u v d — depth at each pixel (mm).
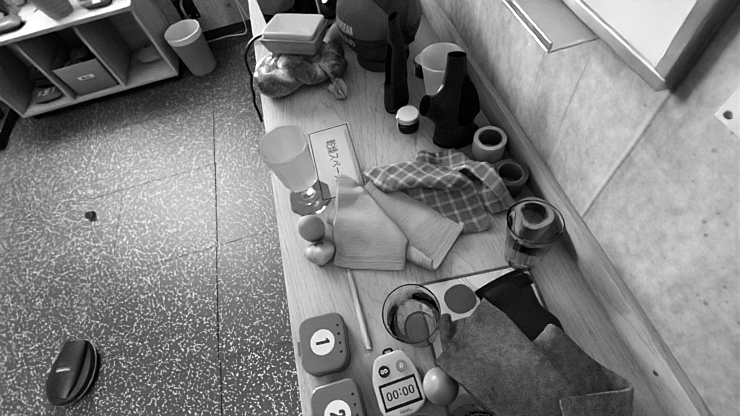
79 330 1539
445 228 596
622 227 443
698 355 384
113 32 2311
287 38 758
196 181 1884
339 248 597
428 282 560
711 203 321
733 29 266
